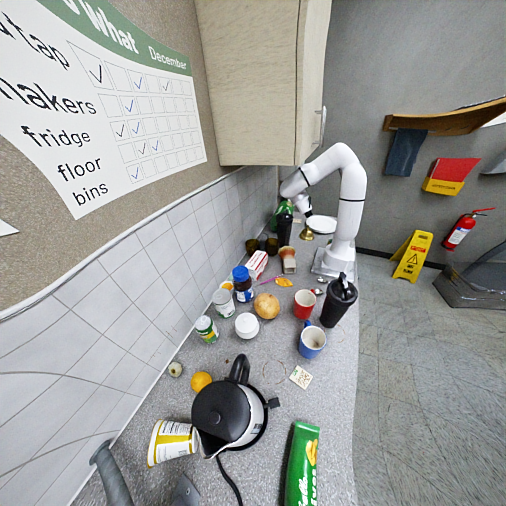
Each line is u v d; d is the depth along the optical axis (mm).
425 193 1422
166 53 287
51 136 182
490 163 1084
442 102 1008
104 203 278
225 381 302
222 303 584
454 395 882
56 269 218
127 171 304
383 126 1263
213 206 601
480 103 859
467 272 1291
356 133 1413
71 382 245
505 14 843
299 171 579
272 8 277
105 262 296
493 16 848
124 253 333
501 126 992
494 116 924
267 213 1197
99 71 208
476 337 1125
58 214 209
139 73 256
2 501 225
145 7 245
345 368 465
